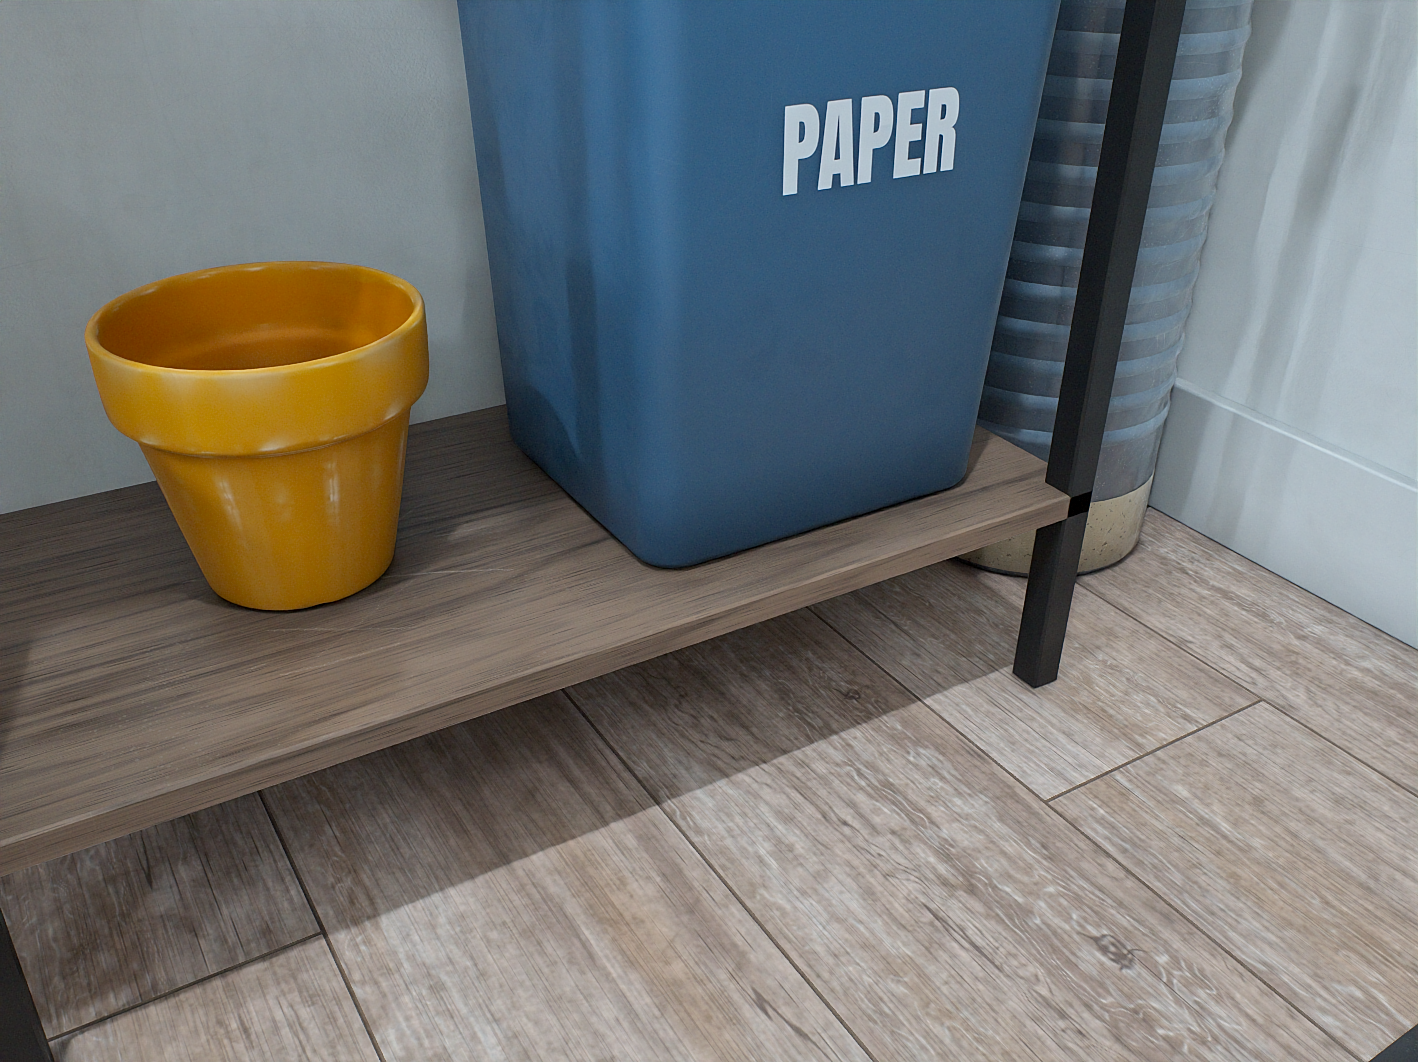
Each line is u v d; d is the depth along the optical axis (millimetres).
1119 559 887
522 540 649
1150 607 847
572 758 705
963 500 693
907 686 767
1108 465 834
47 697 531
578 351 618
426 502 682
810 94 531
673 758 706
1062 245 760
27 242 636
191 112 649
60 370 670
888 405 643
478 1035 547
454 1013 557
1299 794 689
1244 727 738
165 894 614
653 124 506
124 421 527
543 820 662
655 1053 541
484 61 617
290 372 507
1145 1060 541
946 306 632
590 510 664
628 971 578
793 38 514
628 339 567
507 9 578
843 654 794
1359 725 741
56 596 597
